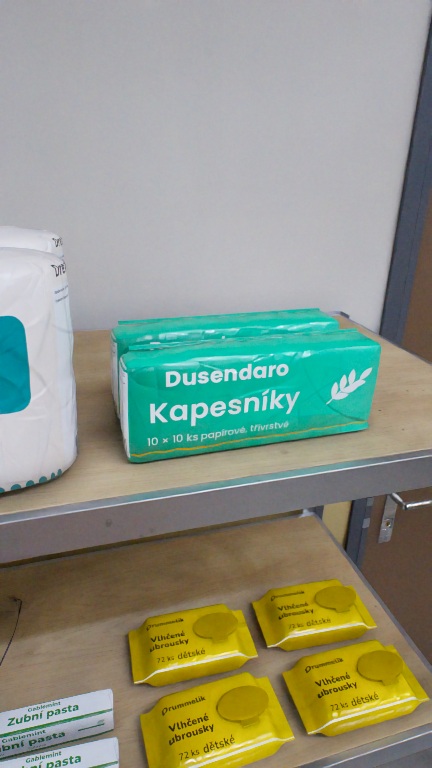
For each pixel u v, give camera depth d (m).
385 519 1.301
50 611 0.894
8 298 0.357
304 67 0.825
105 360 0.718
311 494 0.478
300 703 0.731
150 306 0.903
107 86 0.754
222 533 1.094
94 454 0.487
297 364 0.482
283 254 0.940
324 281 0.987
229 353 0.462
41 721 0.676
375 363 0.513
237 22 0.772
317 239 0.948
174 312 0.921
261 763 0.678
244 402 0.478
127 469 0.465
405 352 0.785
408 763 1.678
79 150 0.776
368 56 0.847
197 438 0.478
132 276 0.873
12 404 0.386
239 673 0.795
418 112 0.899
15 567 0.989
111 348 0.524
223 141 0.832
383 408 0.599
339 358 0.494
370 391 0.525
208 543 1.064
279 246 0.931
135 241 0.852
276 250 0.932
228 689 0.720
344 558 1.035
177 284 0.902
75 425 0.451
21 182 0.770
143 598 0.926
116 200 0.819
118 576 0.973
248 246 0.914
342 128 0.881
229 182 0.860
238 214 0.886
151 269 0.878
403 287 1.032
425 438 0.535
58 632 0.855
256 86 0.814
